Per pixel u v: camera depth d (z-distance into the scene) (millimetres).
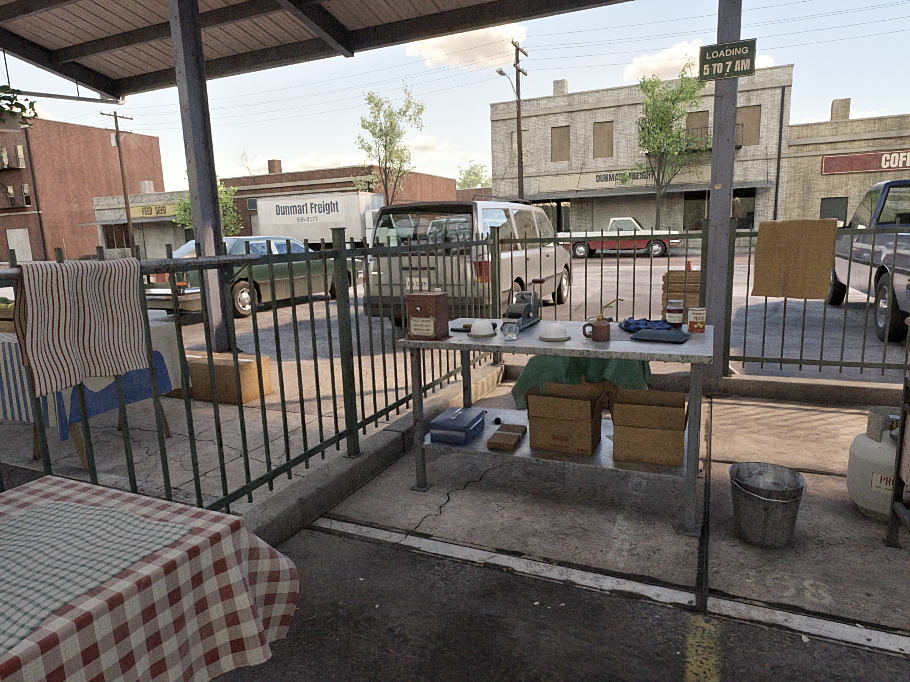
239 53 9452
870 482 2458
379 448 3200
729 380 4379
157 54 9593
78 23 8744
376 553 2369
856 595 2000
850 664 1690
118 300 1644
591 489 2885
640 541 2393
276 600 1210
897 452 2238
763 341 4310
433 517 2656
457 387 4384
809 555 2249
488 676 1692
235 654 1083
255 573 1168
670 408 2484
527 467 3181
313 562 2320
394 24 8257
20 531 1120
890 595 1993
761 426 3693
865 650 1743
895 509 2238
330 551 2397
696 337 2615
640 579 2135
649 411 2523
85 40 9276
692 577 2136
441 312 2767
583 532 2479
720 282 4289
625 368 3930
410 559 2317
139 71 10270
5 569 989
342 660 1777
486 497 2838
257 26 8567
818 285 4073
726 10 3973
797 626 1857
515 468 3173
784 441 3427
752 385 4320
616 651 1774
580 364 4150
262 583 1183
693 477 2392
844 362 4117
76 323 1549
